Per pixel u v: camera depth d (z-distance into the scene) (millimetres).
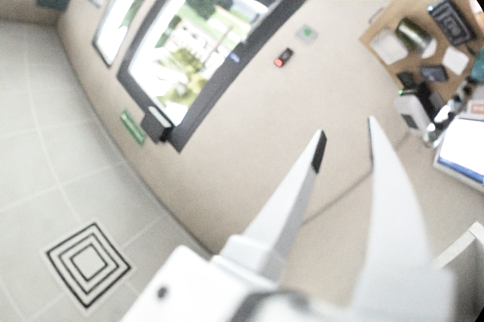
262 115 867
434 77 271
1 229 322
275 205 71
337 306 352
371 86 631
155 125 1042
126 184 1186
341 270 463
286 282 633
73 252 599
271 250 53
